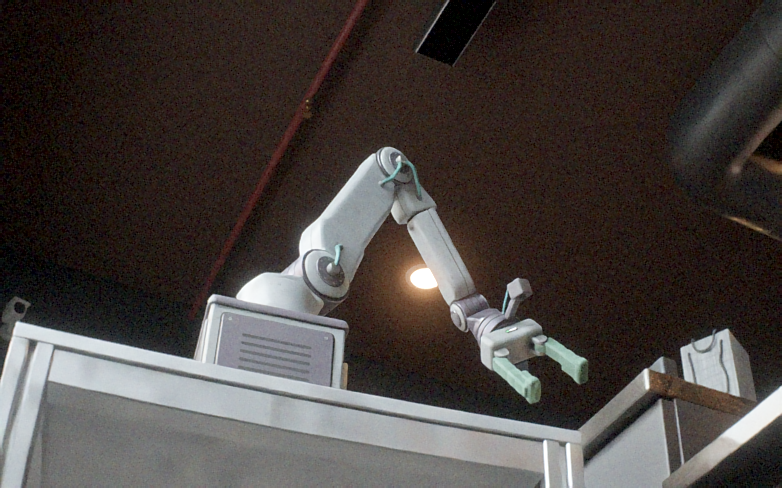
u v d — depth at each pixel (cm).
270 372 122.5
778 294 439.7
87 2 339.0
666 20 340.4
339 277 145.7
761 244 417.3
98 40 350.6
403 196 168.6
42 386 93.5
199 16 343.5
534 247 421.2
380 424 102.0
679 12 337.8
